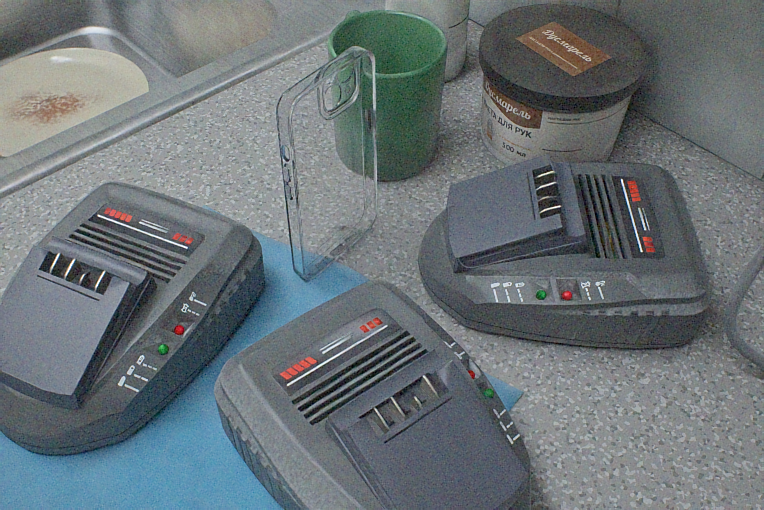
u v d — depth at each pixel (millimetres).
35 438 458
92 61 1004
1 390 463
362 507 400
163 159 646
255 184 628
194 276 489
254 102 695
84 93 974
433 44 609
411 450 401
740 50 595
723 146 644
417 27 614
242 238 518
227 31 873
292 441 417
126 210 528
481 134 667
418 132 604
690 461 476
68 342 452
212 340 504
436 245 542
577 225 502
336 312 472
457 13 670
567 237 497
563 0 690
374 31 623
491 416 435
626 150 658
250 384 438
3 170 632
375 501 403
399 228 598
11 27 1013
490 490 404
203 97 696
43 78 989
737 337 487
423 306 550
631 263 501
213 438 482
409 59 636
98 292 464
